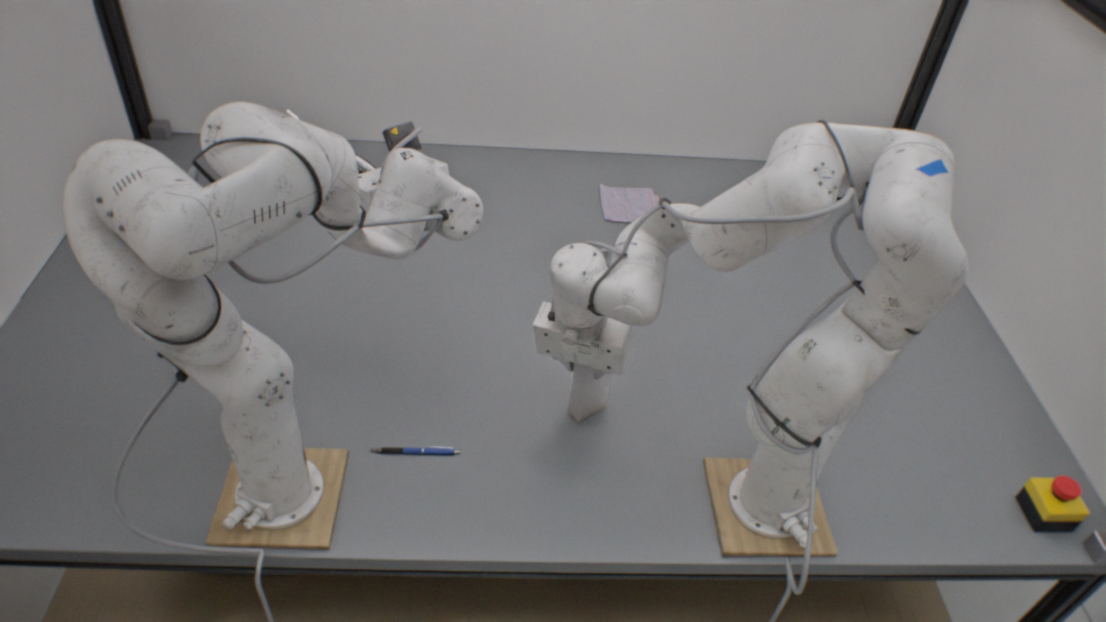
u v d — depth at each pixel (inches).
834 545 45.59
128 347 53.77
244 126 29.55
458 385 53.42
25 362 52.05
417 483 47.31
